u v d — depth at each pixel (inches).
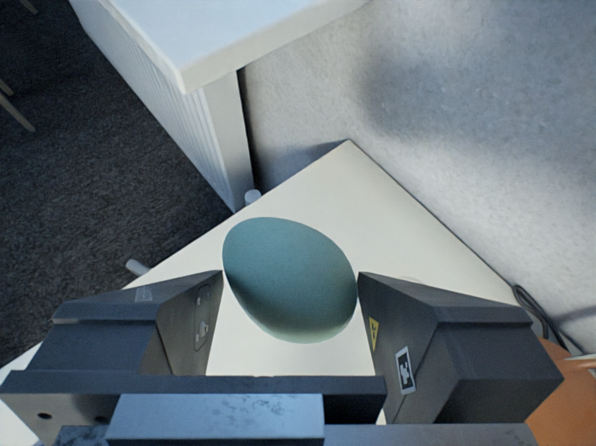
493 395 3.19
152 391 2.67
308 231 6.69
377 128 16.21
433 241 15.72
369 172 17.36
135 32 10.10
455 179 14.09
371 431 2.70
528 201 11.93
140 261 45.69
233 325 13.81
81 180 51.13
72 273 44.70
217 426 2.49
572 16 8.11
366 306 6.32
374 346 5.68
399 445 2.63
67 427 2.64
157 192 50.55
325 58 16.32
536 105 9.91
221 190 36.38
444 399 3.27
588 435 11.65
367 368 13.22
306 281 6.00
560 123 9.67
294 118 22.30
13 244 46.28
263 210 16.21
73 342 3.14
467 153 12.86
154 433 2.43
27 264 45.08
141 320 3.29
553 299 13.54
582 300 12.47
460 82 11.42
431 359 3.57
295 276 6.00
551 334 13.97
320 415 2.58
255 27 9.97
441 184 14.91
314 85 18.34
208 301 5.64
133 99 58.73
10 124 55.58
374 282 5.80
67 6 69.80
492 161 12.18
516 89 10.11
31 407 2.75
